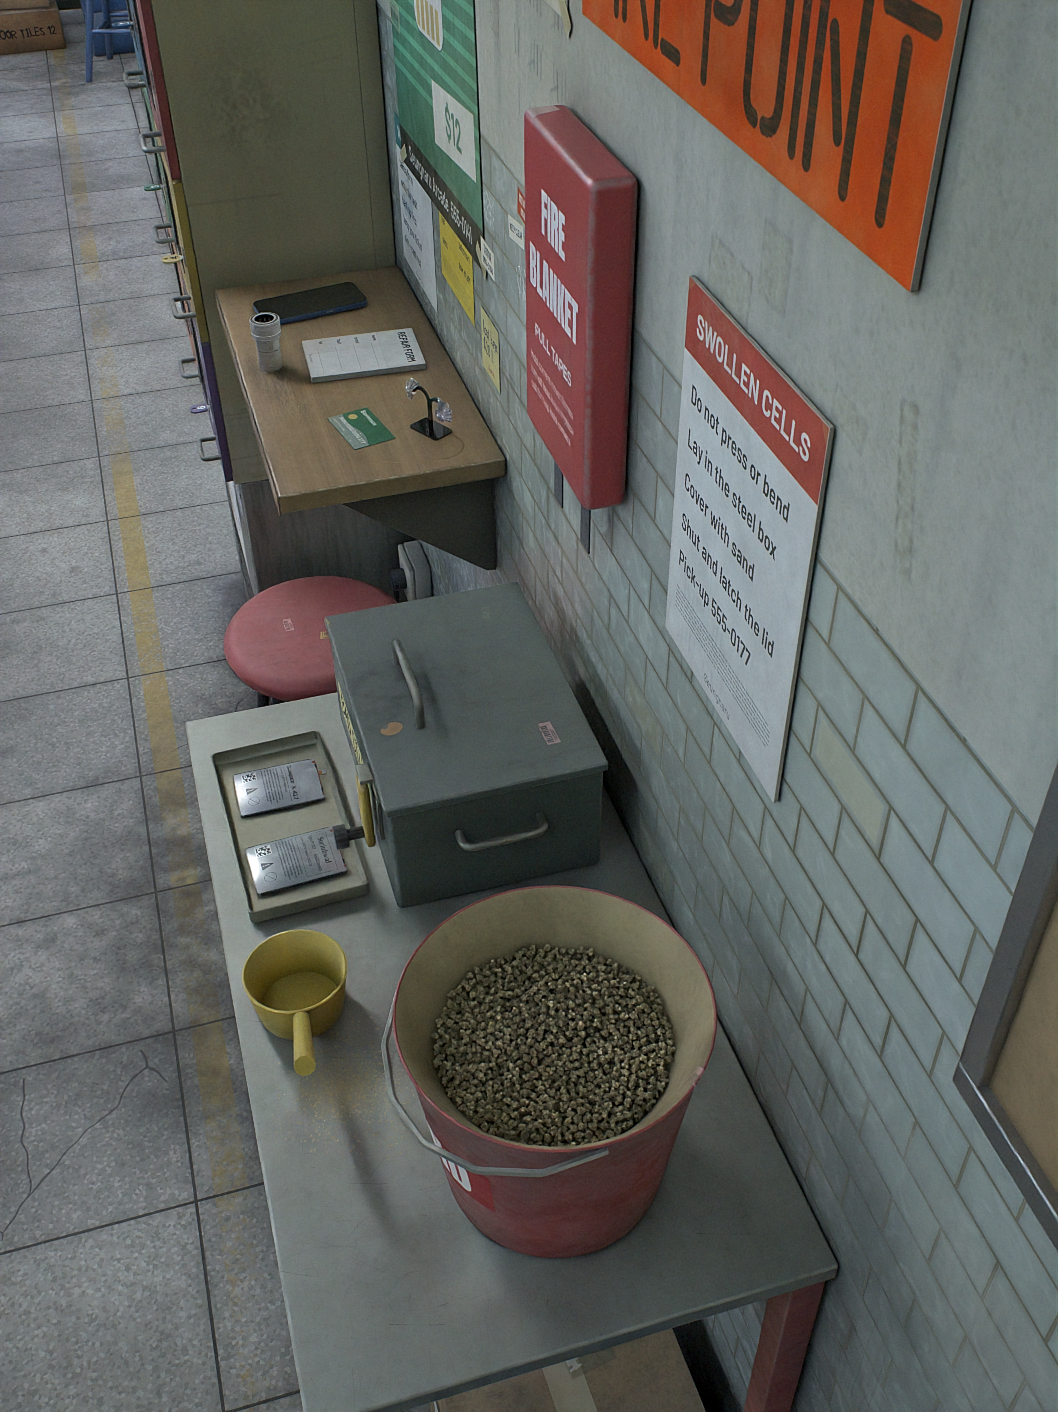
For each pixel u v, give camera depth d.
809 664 0.921
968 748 0.744
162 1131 2.042
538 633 1.460
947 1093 0.850
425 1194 1.136
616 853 1.416
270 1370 1.780
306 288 1.987
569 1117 1.003
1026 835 0.706
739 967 1.184
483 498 1.732
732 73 0.842
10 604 3.016
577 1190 0.994
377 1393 1.017
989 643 0.703
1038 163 0.591
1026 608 0.666
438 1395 1.025
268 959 1.278
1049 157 0.584
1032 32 0.578
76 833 2.498
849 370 0.788
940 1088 0.858
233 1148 2.019
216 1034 2.169
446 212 1.678
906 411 0.737
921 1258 0.937
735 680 1.043
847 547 0.834
